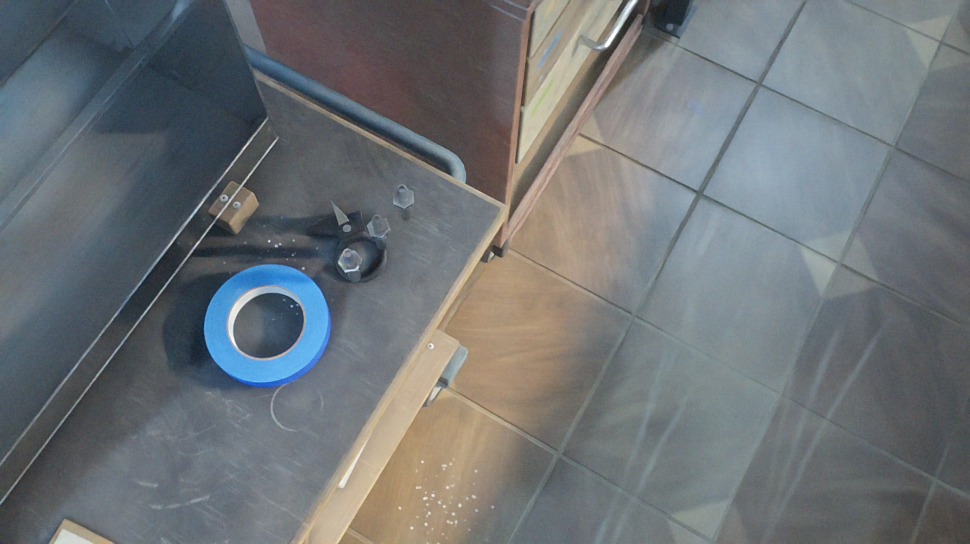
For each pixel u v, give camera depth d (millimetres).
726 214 1685
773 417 1538
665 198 1697
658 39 1835
